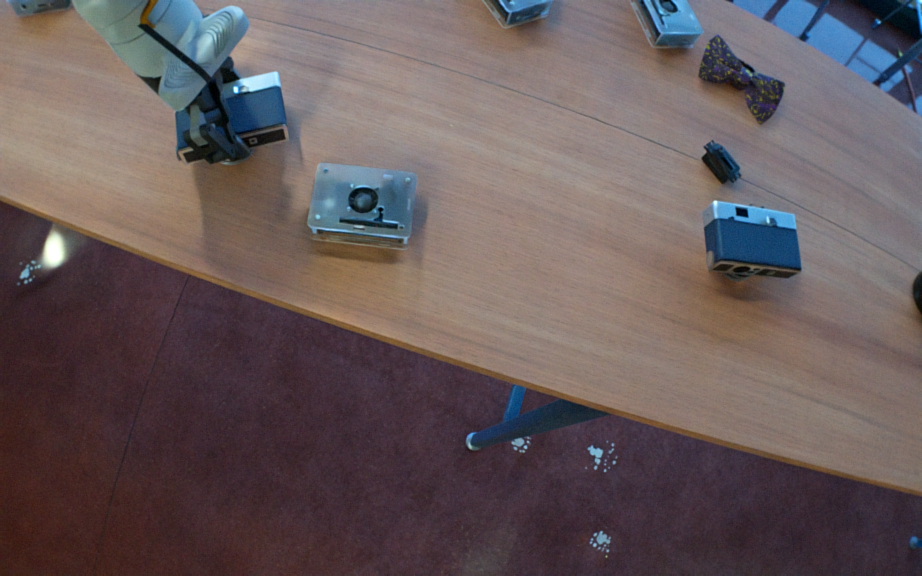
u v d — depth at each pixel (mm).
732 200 678
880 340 656
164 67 415
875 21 2351
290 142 630
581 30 721
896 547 1654
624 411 592
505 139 661
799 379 626
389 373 1641
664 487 1638
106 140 606
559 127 674
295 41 668
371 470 1563
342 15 686
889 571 1626
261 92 582
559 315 612
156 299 1615
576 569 1547
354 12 689
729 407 606
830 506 1674
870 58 2310
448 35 693
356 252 605
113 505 1436
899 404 635
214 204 601
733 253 597
